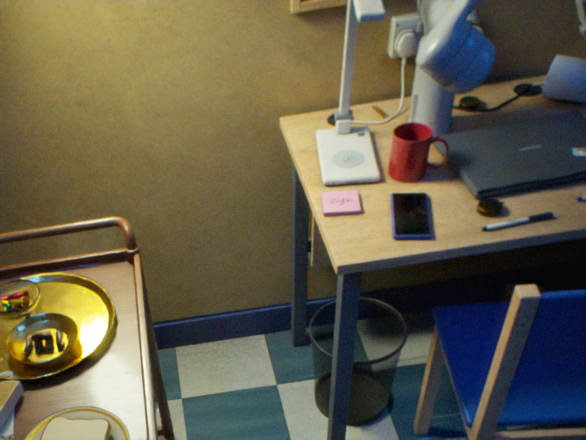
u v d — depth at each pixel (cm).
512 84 178.2
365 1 125.9
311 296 229.9
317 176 162.4
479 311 170.5
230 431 213.8
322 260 200.6
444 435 203.4
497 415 142.3
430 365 183.0
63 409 125.4
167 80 174.2
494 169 151.6
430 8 131.6
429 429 205.4
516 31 172.6
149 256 212.7
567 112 162.5
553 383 153.8
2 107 175.7
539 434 148.4
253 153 190.7
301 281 212.7
